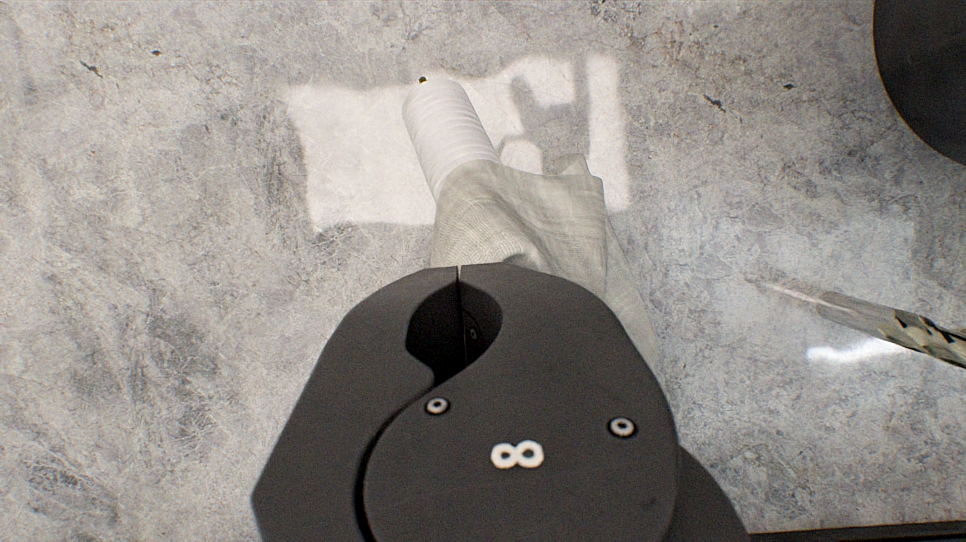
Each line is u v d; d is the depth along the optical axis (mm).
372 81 338
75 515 389
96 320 368
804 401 354
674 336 352
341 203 349
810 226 338
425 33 332
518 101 335
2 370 376
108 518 388
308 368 366
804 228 338
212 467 379
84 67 344
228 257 357
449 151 248
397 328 107
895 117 327
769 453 360
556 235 233
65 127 350
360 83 338
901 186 332
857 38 322
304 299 359
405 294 128
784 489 363
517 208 227
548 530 59
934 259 337
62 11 340
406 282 143
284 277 358
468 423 77
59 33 342
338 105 341
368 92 339
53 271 364
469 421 78
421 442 74
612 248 336
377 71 337
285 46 337
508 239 177
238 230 355
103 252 361
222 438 376
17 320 370
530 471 67
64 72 345
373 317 113
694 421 359
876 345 347
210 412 373
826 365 350
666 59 328
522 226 209
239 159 348
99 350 371
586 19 327
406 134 341
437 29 332
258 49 338
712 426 359
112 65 343
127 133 349
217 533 386
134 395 374
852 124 329
